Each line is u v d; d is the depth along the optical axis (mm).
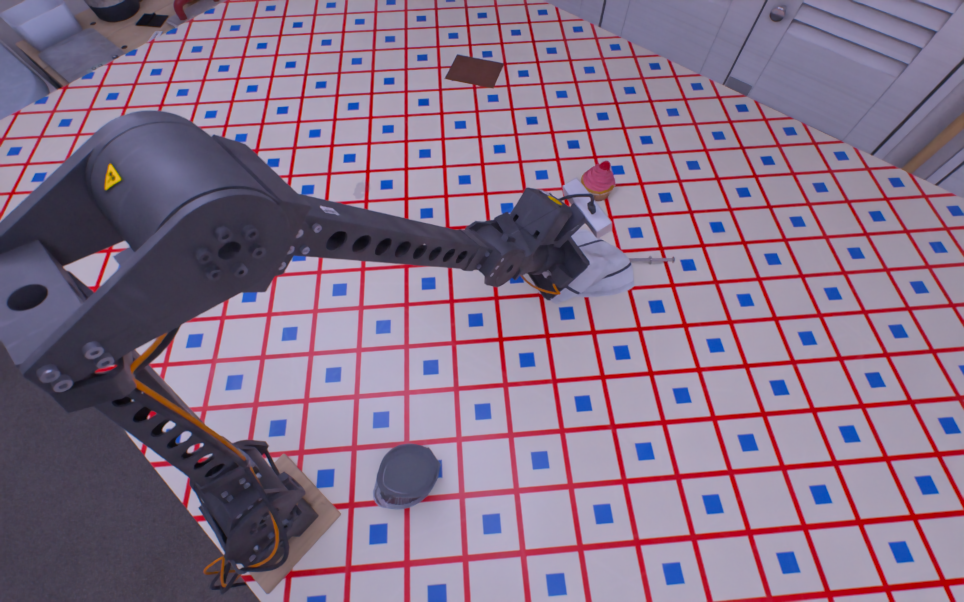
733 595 612
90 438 1605
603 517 656
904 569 626
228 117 1036
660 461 691
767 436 708
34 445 1594
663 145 992
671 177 950
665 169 960
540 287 752
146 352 268
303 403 734
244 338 786
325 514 651
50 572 1418
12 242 238
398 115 1037
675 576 623
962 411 725
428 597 612
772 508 661
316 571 627
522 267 637
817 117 1186
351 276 843
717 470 685
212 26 1192
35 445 1594
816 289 827
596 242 860
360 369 760
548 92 1071
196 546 1450
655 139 1000
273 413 727
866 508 661
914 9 942
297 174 957
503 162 971
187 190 219
